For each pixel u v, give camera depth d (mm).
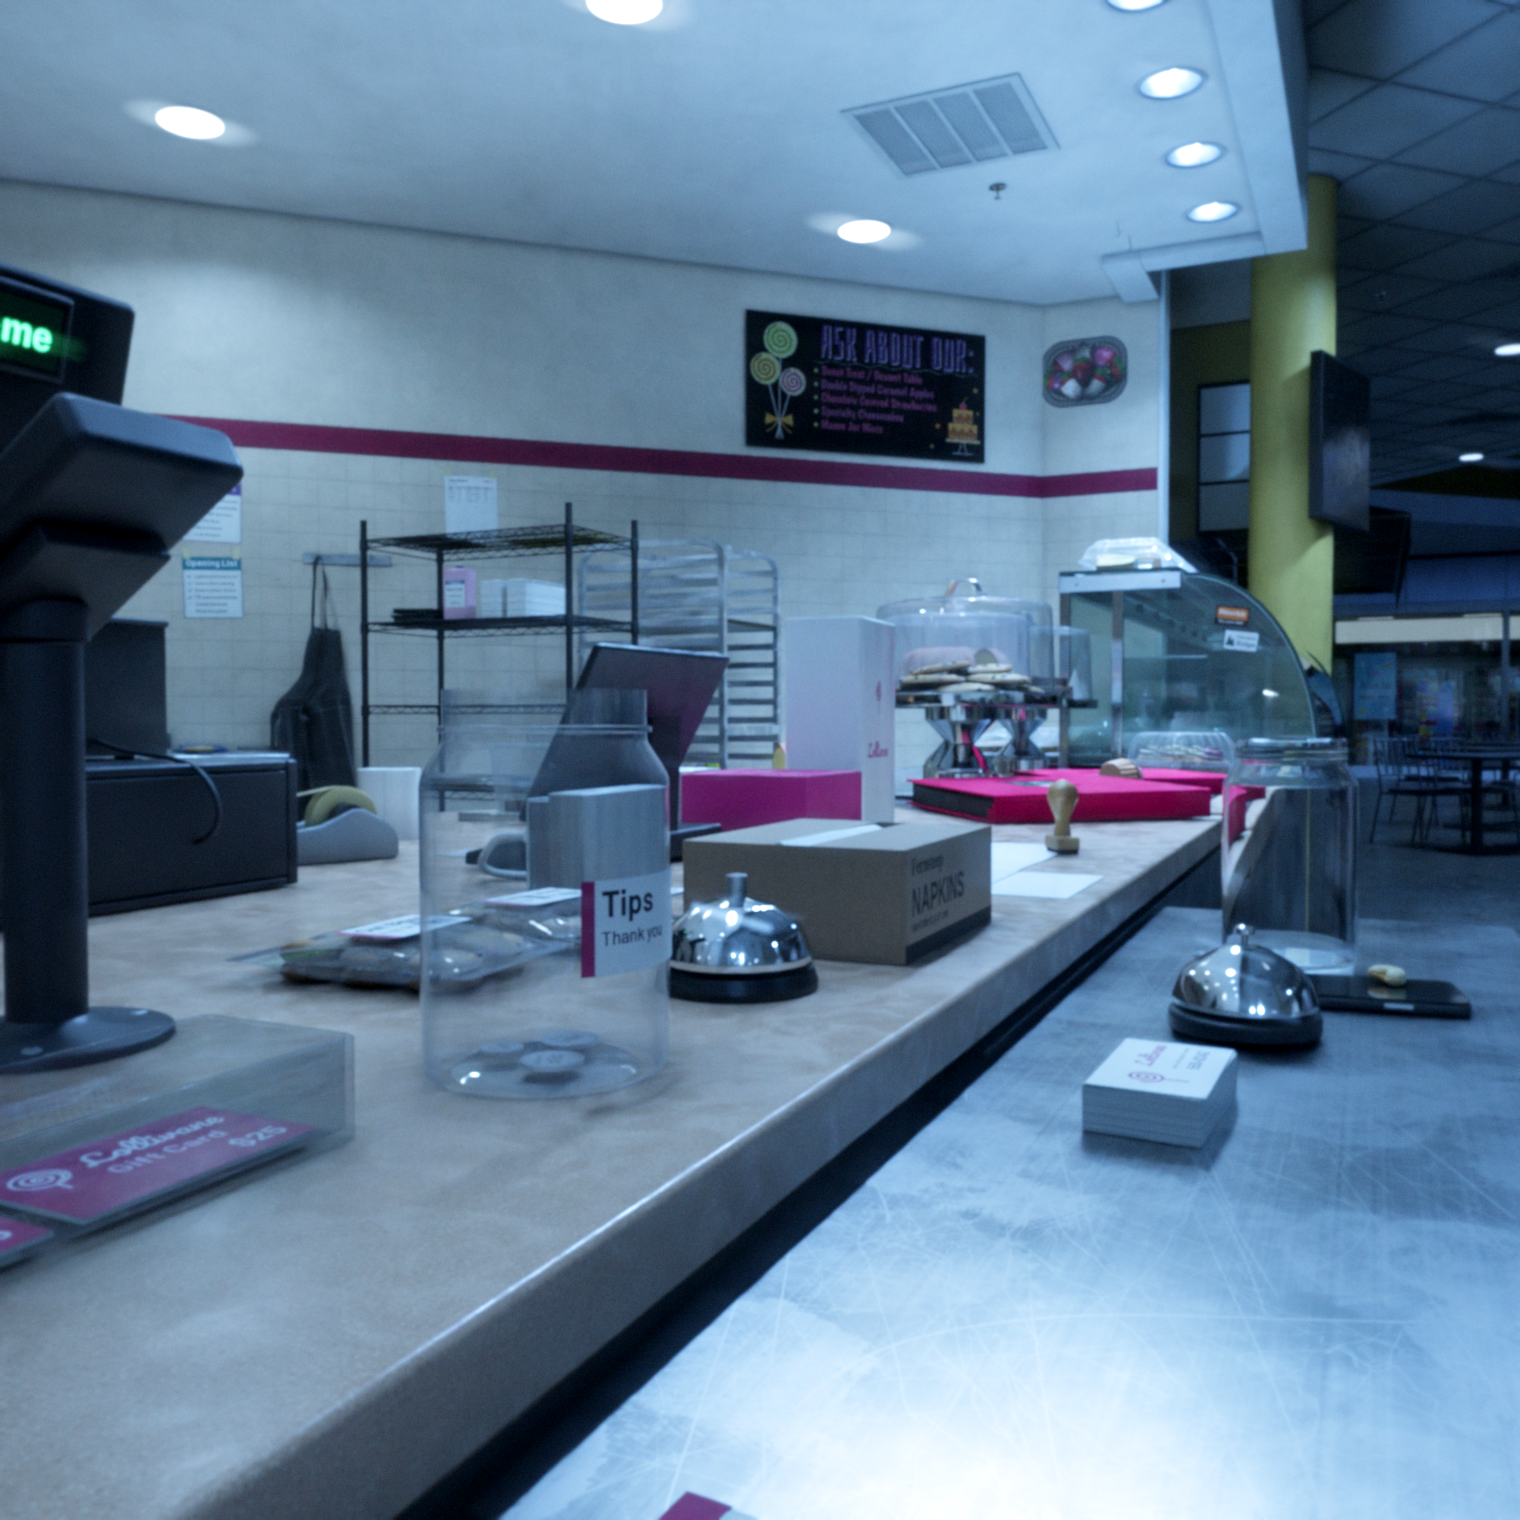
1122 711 3132
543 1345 325
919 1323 391
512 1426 364
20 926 537
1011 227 5336
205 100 4230
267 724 5211
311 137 4501
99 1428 254
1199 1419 337
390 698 5369
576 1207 368
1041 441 6370
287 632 5227
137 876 931
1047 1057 697
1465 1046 719
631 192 4975
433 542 4554
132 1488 234
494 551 5494
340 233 5252
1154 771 2451
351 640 5310
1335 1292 412
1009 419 6307
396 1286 317
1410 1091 633
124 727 1040
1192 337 7263
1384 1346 376
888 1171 522
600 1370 405
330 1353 283
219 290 5107
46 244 4901
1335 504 6405
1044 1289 414
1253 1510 299
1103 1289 414
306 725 5177
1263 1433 331
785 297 5901
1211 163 4712
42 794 537
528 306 5514
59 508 504
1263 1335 383
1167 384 6209
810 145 4569
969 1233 459
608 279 5626
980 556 6275
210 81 4104
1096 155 4653
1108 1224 467
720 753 4949
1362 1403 345
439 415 5403
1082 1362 367
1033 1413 340
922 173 4786
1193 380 7267
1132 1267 431
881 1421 337
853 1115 518
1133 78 4092
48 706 538
